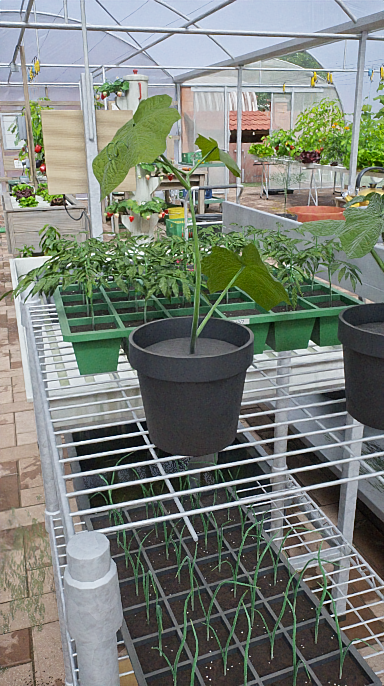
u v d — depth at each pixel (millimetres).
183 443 457
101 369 626
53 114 2127
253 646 697
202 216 5221
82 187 2239
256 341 664
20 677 1395
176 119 366
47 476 987
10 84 9932
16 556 1794
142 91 3845
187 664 668
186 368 422
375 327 523
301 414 2137
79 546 335
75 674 714
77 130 2169
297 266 646
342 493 1418
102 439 493
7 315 4170
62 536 959
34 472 2237
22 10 9628
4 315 4164
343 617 1535
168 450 466
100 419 1111
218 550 806
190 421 446
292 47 6494
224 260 541
